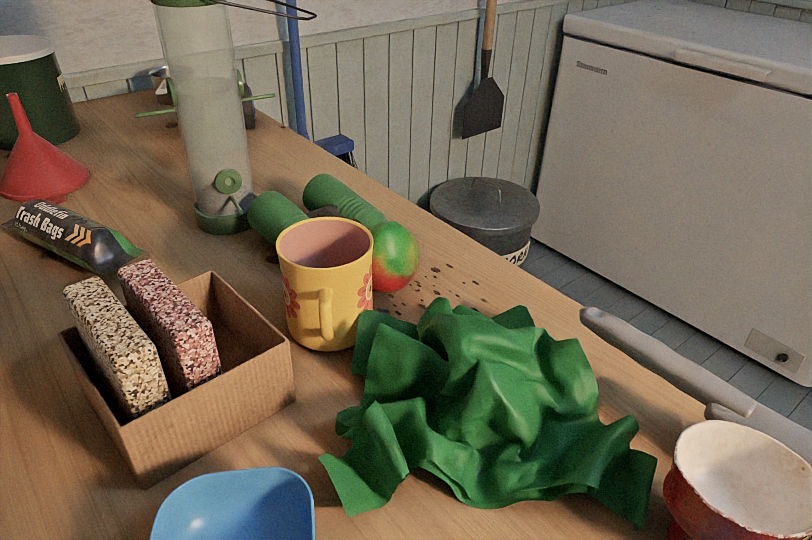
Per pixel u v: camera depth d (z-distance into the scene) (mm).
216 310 556
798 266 1544
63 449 453
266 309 598
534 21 1808
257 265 661
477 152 1930
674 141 1686
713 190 1648
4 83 838
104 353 385
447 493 429
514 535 403
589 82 1832
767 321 1663
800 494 359
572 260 2224
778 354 1671
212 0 554
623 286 2016
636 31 1656
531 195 1785
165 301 425
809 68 1374
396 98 1597
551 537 403
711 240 1706
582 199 2018
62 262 657
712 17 1816
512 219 1655
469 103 1691
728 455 393
